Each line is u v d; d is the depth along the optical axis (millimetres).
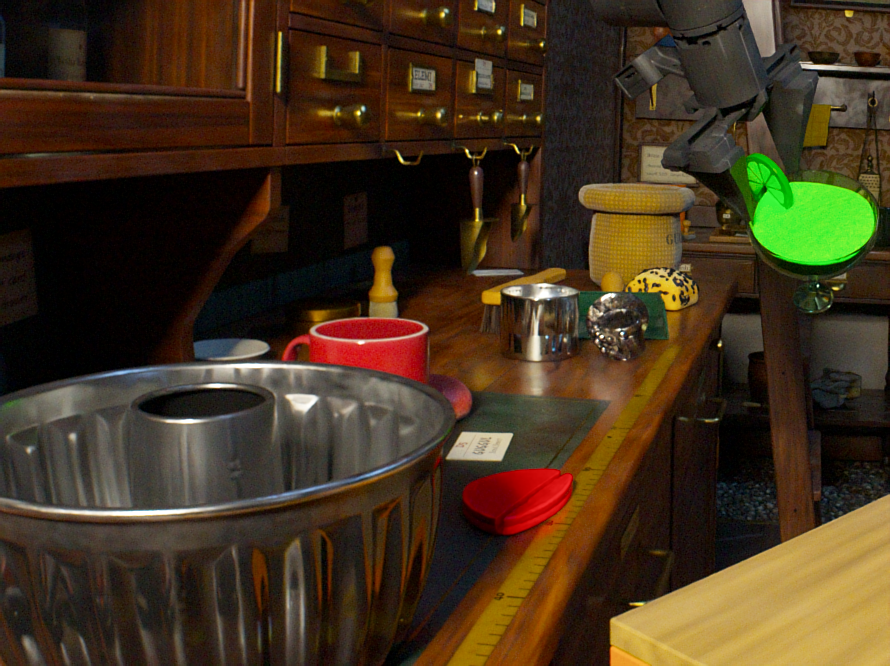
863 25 3324
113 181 761
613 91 3228
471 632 448
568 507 615
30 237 732
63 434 420
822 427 3444
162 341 774
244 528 319
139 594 308
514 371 942
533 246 1579
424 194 1568
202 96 662
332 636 359
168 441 366
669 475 1072
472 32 1217
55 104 507
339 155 879
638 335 1017
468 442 721
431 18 1053
